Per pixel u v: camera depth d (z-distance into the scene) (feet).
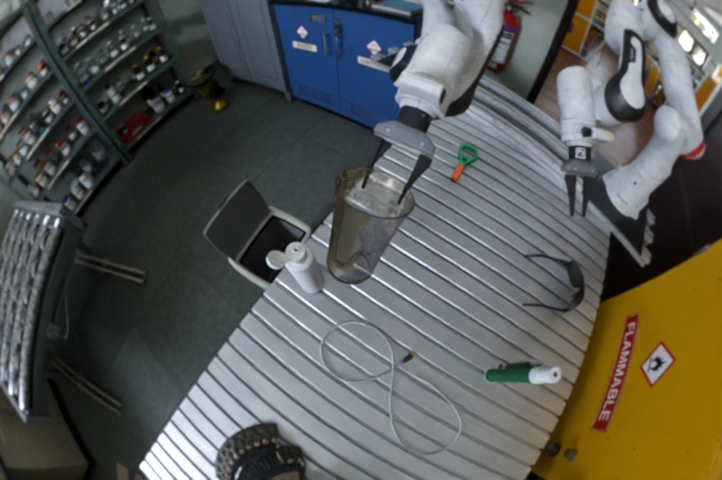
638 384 1.135
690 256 1.615
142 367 3.680
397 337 1.709
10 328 1.454
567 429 1.616
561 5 2.189
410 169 2.259
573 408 1.734
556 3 2.218
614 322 1.850
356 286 1.851
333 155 5.449
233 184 5.215
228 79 7.054
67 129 3.773
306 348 1.684
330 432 1.462
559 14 2.346
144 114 5.647
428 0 1.903
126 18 3.547
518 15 2.839
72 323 3.885
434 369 1.653
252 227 3.372
